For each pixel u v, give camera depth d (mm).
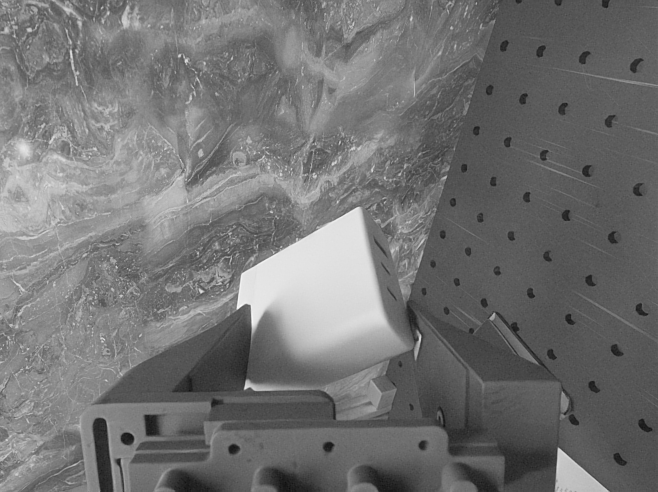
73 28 326
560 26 447
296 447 88
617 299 422
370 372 750
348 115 479
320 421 90
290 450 88
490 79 527
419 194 595
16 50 316
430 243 645
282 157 464
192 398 101
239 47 389
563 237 464
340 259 181
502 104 516
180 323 504
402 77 489
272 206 488
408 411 727
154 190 414
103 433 102
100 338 463
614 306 425
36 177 361
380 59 465
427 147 560
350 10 423
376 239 194
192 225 452
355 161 514
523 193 501
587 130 432
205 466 89
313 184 501
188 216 444
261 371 168
